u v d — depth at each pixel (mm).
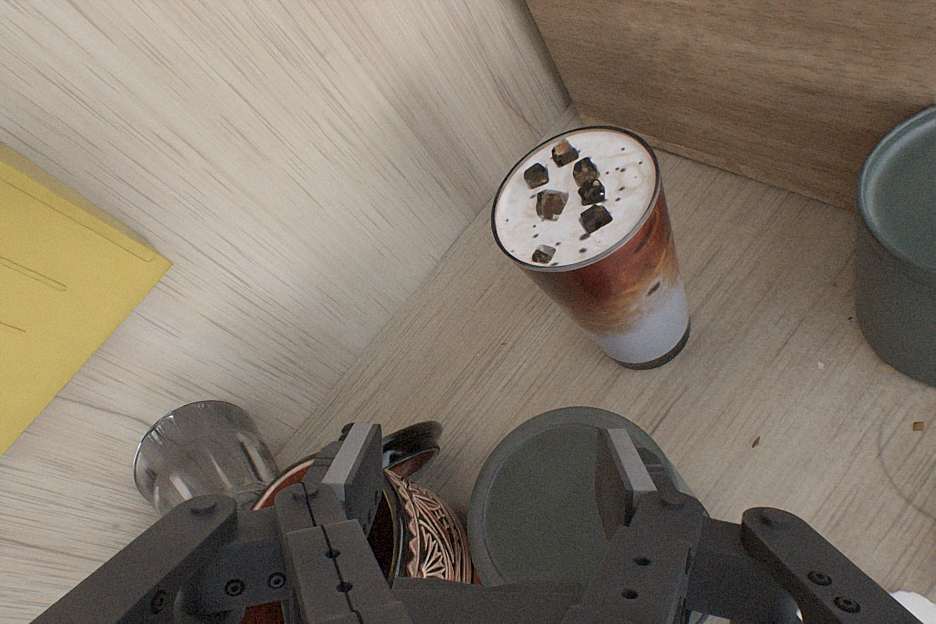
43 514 421
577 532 271
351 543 103
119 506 455
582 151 329
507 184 340
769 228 422
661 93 431
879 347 340
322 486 132
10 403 339
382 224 497
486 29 480
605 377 425
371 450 158
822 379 361
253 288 448
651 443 277
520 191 335
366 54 427
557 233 309
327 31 403
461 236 553
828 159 372
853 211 396
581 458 287
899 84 297
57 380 351
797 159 391
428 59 459
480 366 476
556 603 99
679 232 453
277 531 124
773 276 405
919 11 262
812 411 356
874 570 308
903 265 265
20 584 432
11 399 338
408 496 302
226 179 403
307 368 511
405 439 378
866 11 278
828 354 366
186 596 121
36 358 336
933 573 298
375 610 84
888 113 315
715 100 398
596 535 267
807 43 314
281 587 125
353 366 536
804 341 376
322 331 504
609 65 445
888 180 291
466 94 494
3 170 275
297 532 106
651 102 448
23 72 315
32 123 326
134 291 357
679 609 104
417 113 473
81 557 453
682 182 473
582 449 288
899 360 331
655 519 122
